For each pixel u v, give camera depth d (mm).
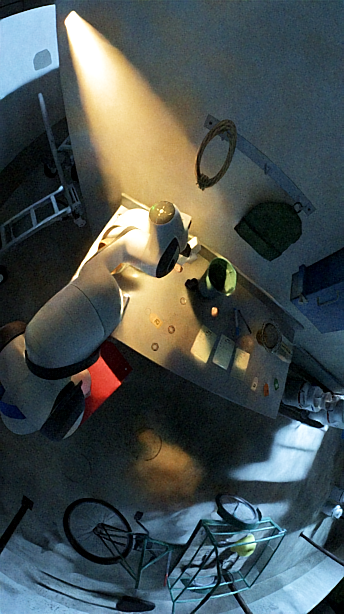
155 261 415
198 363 794
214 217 684
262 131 329
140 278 804
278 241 543
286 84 200
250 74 222
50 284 1435
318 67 125
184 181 601
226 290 801
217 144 426
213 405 1623
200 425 1543
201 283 830
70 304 216
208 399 1624
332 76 120
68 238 1573
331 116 192
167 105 373
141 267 446
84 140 574
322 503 1704
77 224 1547
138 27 179
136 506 1177
